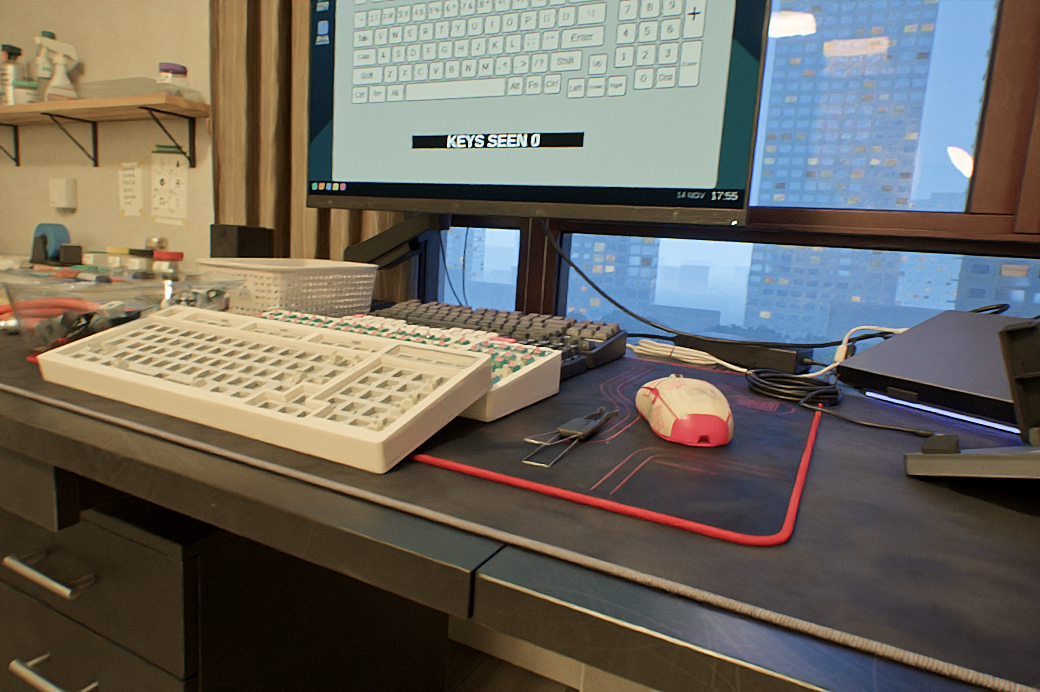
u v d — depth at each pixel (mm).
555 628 284
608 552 323
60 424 474
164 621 660
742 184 775
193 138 1704
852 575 316
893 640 263
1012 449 462
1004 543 364
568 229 1332
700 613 279
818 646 261
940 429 613
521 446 469
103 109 1655
